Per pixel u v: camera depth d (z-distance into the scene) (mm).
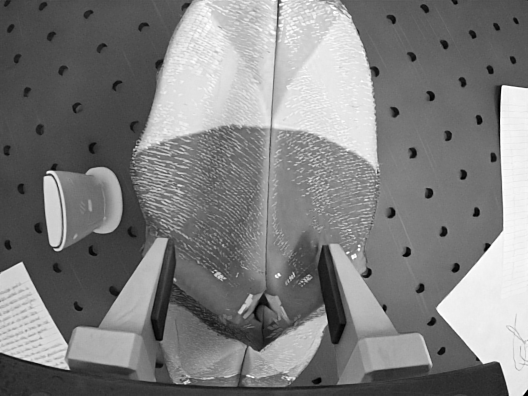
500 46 406
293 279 126
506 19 405
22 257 388
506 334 427
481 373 65
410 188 408
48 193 261
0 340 390
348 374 89
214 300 111
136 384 62
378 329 90
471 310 420
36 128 383
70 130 384
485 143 410
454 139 408
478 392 61
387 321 93
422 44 400
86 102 384
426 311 417
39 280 390
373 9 395
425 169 407
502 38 405
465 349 424
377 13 395
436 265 414
